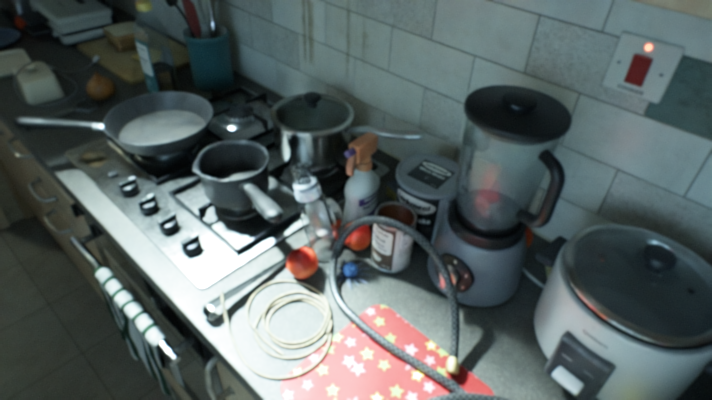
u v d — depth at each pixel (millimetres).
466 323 801
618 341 598
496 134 624
